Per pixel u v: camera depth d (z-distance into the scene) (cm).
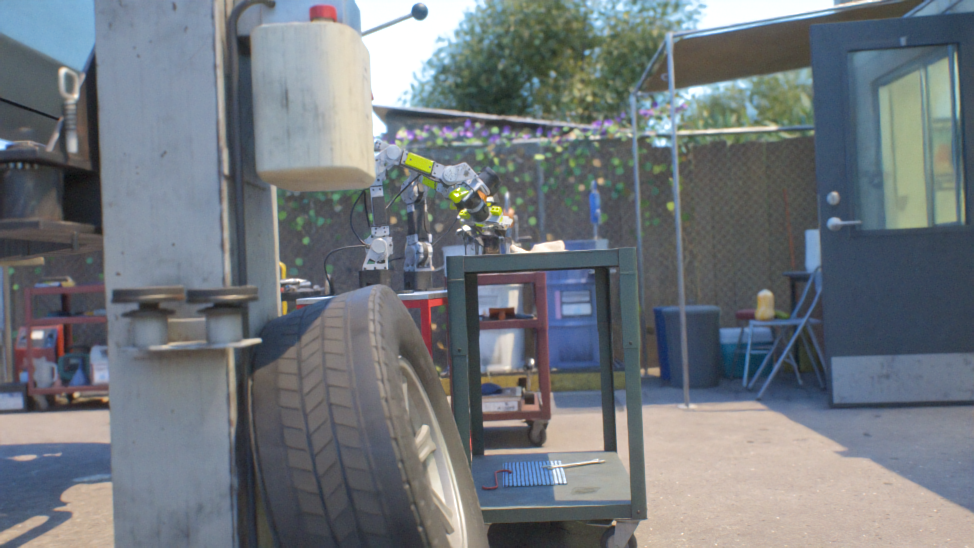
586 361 574.0
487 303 576.1
